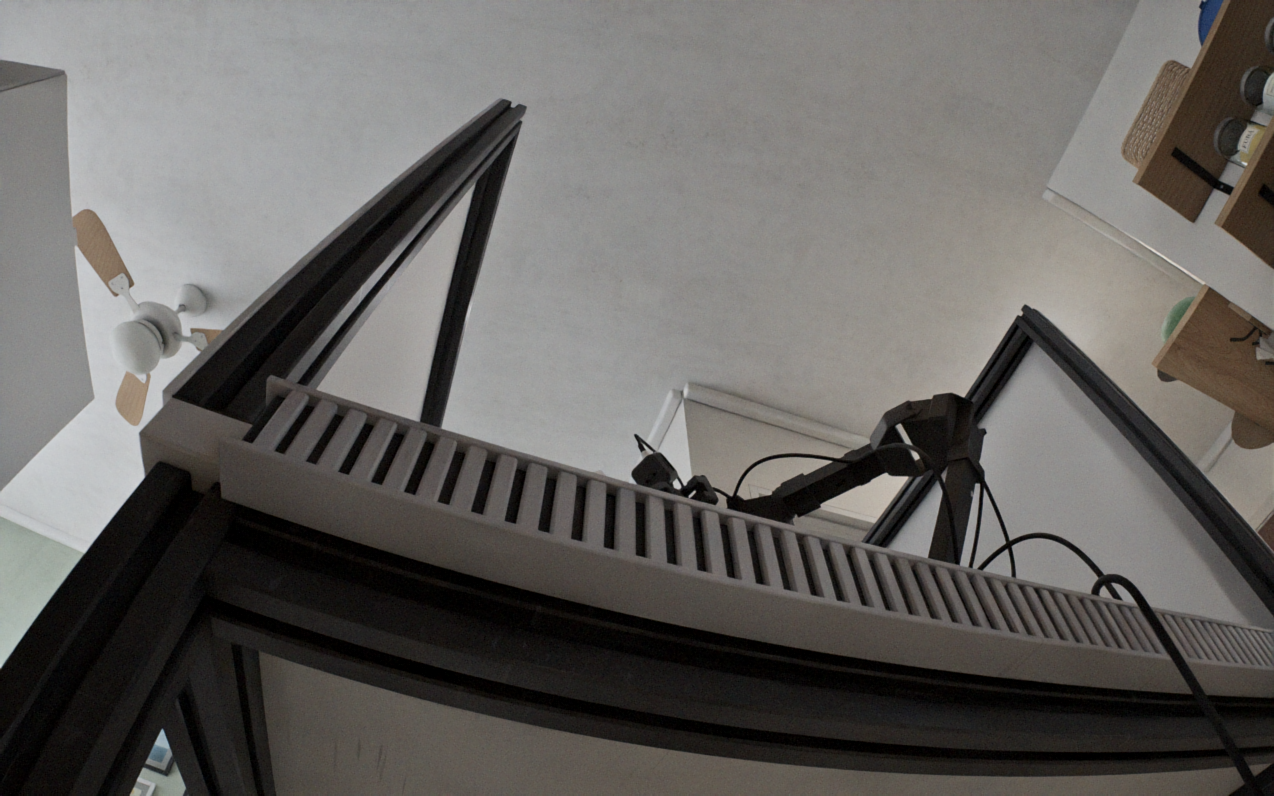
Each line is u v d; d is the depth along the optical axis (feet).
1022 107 6.142
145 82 5.938
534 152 6.523
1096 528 2.902
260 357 1.017
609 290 7.328
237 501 0.731
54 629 0.535
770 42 5.933
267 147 6.409
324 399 0.809
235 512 0.765
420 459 0.802
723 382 7.949
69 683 0.525
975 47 5.852
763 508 2.757
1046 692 0.987
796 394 8.037
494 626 0.778
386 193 1.690
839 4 5.715
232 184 6.606
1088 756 0.993
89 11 5.459
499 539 0.751
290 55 5.915
